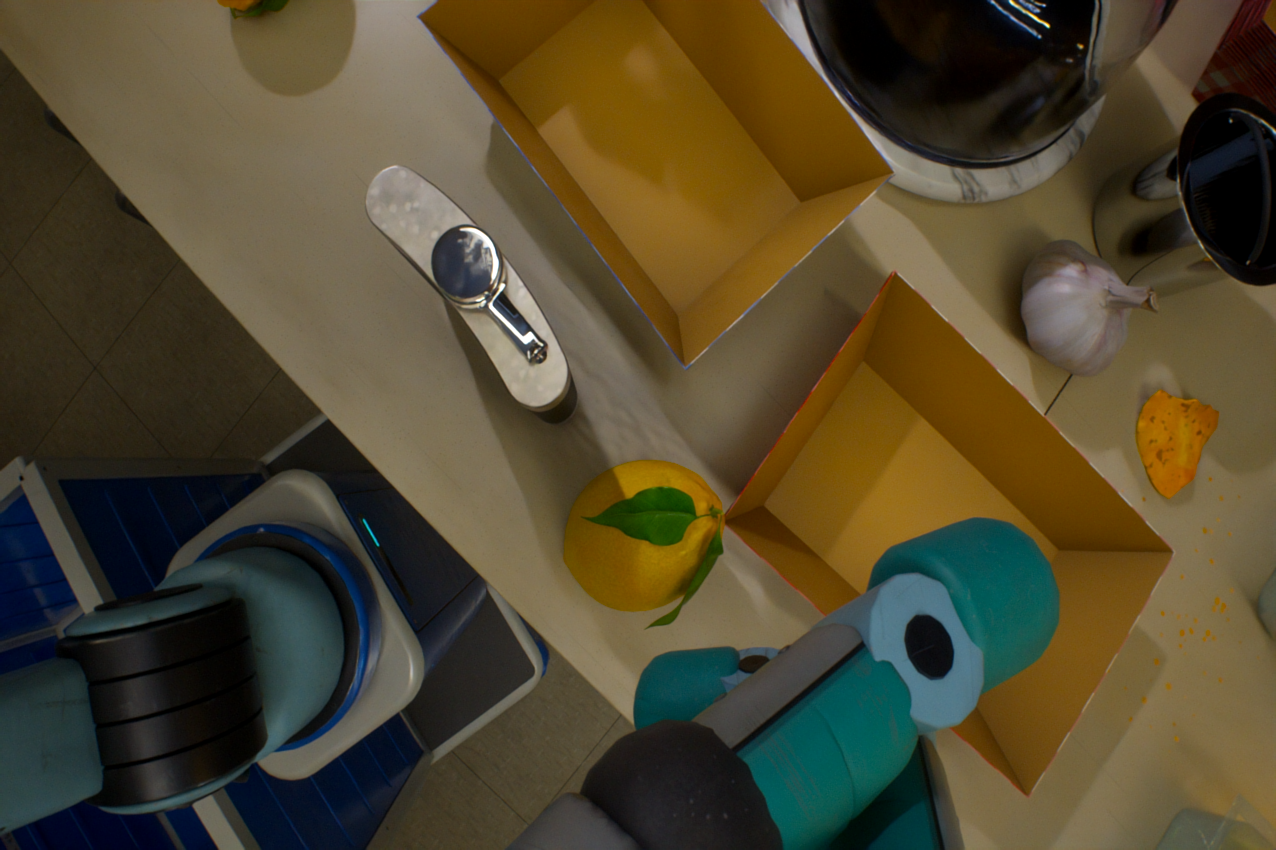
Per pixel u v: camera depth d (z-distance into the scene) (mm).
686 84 338
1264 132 288
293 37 326
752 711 82
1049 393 343
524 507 323
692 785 72
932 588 96
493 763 1281
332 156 325
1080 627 309
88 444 1257
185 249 318
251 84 324
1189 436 340
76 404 1259
